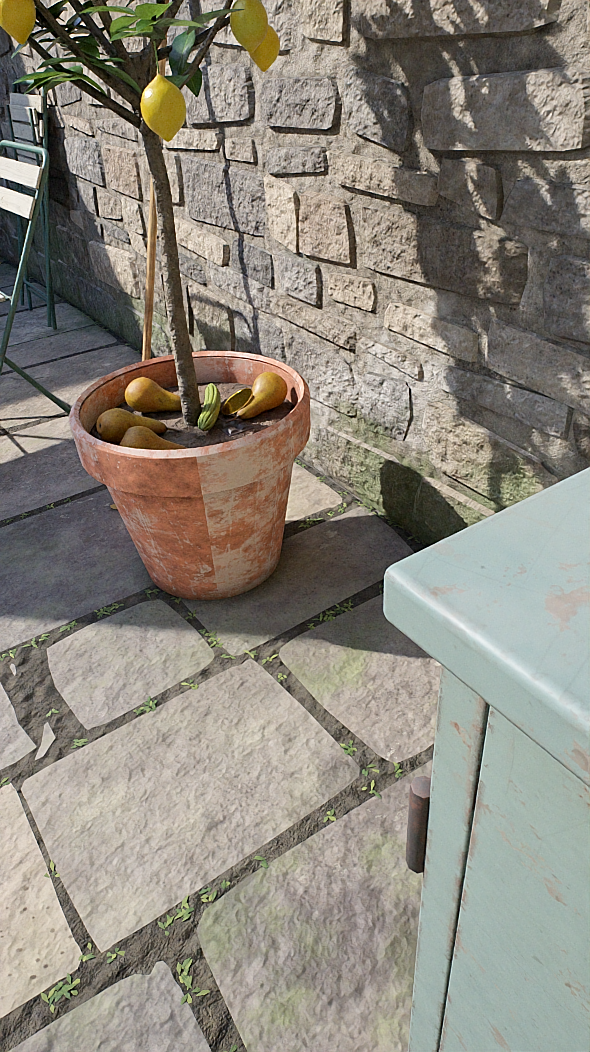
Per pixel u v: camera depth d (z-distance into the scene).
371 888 1.072
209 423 1.480
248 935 1.027
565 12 1.014
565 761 0.164
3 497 2.046
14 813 1.210
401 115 1.322
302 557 1.738
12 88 2.985
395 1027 0.923
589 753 0.156
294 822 1.168
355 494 1.952
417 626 0.196
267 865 1.110
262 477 1.403
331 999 0.954
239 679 1.428
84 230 2.972
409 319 1.504
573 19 1.008
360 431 1.822
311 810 1.184
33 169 1.972
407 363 1.556
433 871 0.277
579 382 1.207
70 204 2.999
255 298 2.001
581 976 0.213
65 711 1.387
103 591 1.676
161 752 1.295
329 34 1.398
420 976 0.330
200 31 1.770
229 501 1.435
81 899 1.083
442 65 1.218
